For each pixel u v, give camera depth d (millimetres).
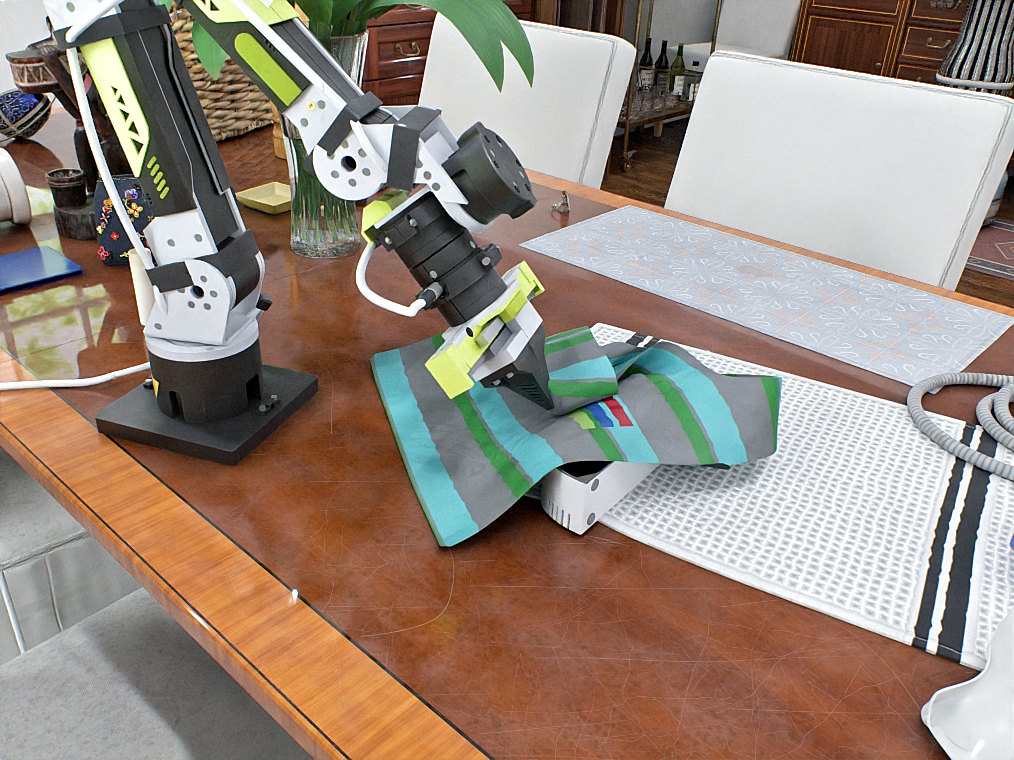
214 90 1581
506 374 679
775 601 615
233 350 744
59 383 829
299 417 803
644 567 641
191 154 690
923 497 727
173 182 671
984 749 505
